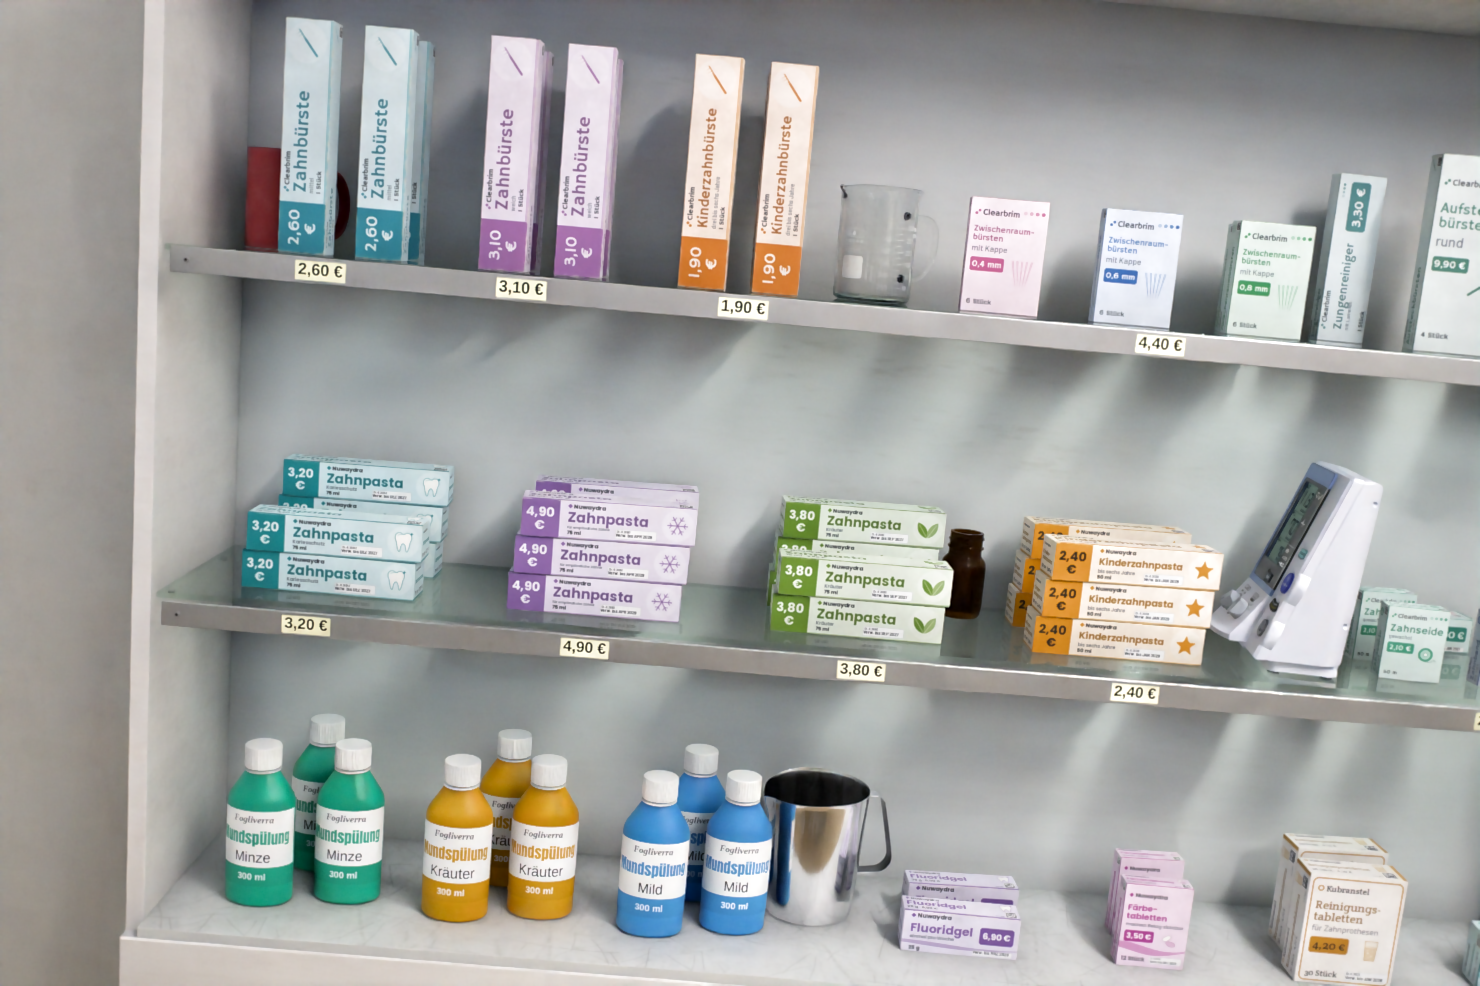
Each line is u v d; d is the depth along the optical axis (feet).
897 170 5.064
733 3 4.968
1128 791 5.441
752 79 5.010
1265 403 5.208
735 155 4.481
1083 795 5.442
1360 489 4.581
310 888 4.980
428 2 4.959
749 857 4.863
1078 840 5.471
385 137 4.496
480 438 5.204
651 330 5.147
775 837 5.020
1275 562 4.918
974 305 4.648
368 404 5.181
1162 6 4.969
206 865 5.083
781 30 4.984
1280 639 4.683
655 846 4.779
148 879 4.677
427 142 4.795
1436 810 5.464
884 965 4.796
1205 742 5.412
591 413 5.193
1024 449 5.227
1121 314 4.651
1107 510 5.266
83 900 5.521
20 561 5.306
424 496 4.970
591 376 5.171
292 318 5.129
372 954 4.628
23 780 5.442
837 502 5.034
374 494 4.958
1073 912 5.325
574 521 4.637
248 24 4.938
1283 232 4.613
